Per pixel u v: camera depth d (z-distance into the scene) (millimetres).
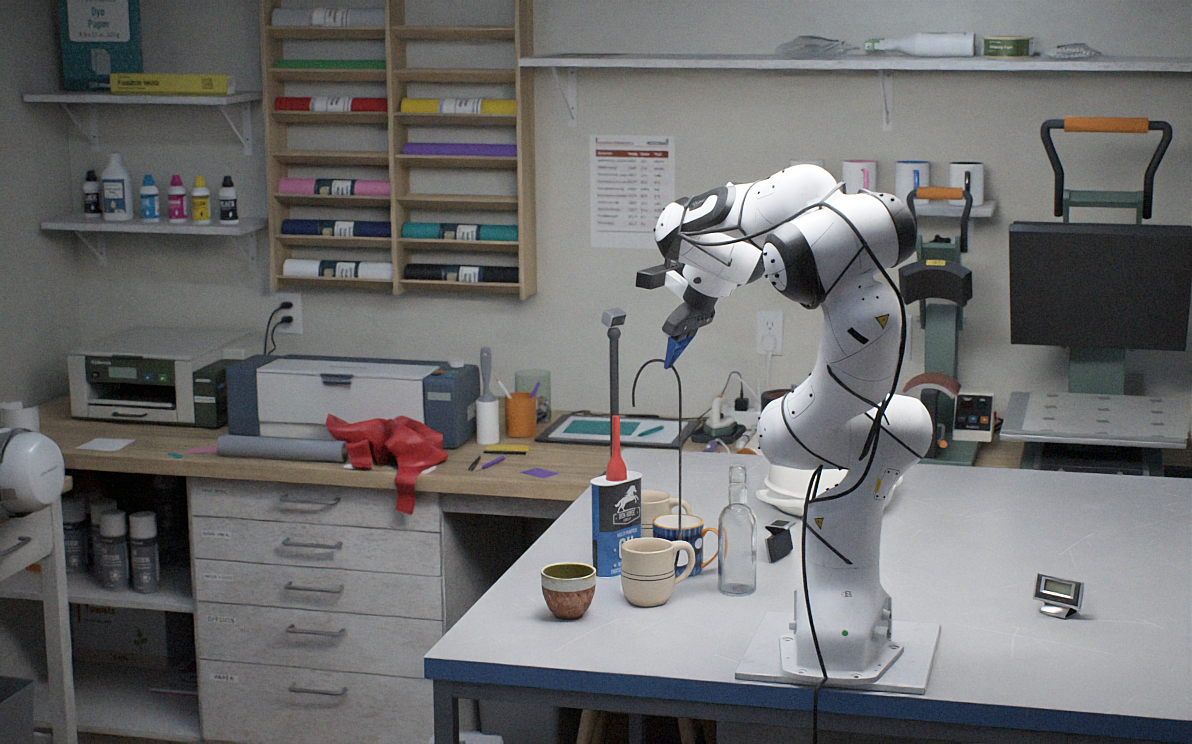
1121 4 4455
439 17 4858
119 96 4862
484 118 4788
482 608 3152
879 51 4612
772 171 4732
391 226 4884
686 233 2916
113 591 4765
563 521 3633
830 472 3599
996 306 4662
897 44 4519
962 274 4269
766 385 4842
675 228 2969
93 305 5267
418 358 5061
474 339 5012
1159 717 2685
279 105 4924
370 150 4973
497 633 3035
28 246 5019
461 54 4863
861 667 2800
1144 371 4605
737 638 3006
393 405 4581
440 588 4449
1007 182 4598
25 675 5024
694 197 2954
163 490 5168
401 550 4455
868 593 2855
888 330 2636
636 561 3130
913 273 4297
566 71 4811
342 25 4836
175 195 4983
